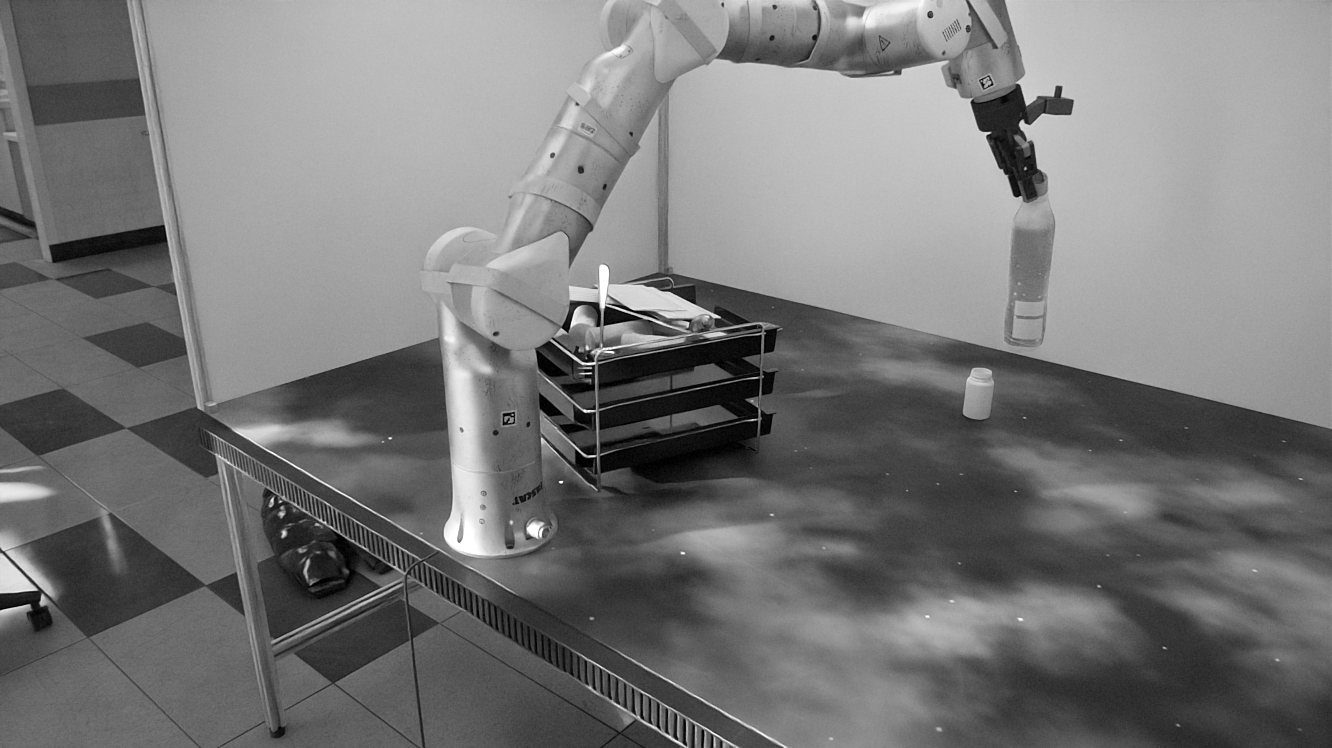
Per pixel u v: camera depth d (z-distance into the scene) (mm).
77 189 5769
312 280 1902
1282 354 1740
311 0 1761
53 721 2086
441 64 2004
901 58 1375
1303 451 1633
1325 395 1711
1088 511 1441
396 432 1698
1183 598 1229
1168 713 1029
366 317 2017
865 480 1535
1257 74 1648
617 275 2566
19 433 3484
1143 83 1773
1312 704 1039
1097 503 1464
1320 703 1040
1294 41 1599
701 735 1026
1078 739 994
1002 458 1608
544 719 2115
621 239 2544
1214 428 1721
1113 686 1071
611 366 1440
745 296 2475
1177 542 1357
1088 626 1175
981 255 2074
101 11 5637
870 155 2184
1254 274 1736
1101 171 1865
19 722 2081
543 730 2083
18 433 3484
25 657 2290
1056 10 1838
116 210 5972
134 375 4029
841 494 1491
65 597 2526
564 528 1394
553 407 1708
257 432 1696
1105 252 1901
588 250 2462
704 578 1275
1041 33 1868
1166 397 1856
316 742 2042
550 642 1172
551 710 2142
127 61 5815
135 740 2037
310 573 2558
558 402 1531
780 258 2425
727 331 1678
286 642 2013
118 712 2118
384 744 2039
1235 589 1247
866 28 1399
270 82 1742
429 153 2035
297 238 1857
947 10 1323
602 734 2072
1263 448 1644
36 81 5464
